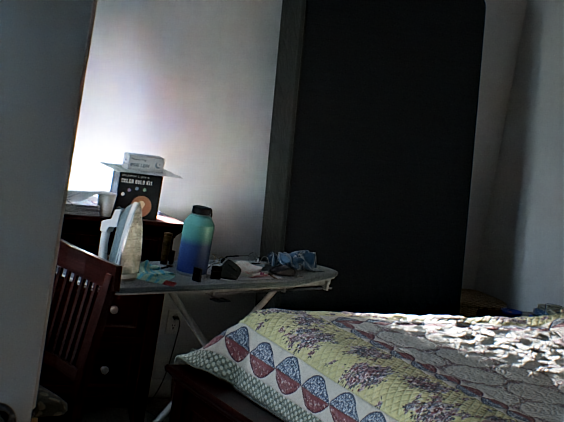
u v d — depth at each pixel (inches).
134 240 215.03
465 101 280.05
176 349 273.97
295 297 263.93
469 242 300.90
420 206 276.13
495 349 206.37
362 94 268.75
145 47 259.07
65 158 116.90
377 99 270.38
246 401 200.15
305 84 262.85
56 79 116.20
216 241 273.41
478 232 301.47
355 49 267.58
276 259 248.38
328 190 266.21
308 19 262.51
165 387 273.97
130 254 214.96
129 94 259.44
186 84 264.22
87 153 257.93
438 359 194.29
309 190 264.28
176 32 261.28
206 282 225.78
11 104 116.76
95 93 256.40
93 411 258.24
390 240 273.22
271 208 266.07
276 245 263.73
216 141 269.31
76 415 197.89
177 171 266.82
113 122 259.07
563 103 284.74
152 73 260.69
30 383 119.38
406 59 273.07
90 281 202.06
